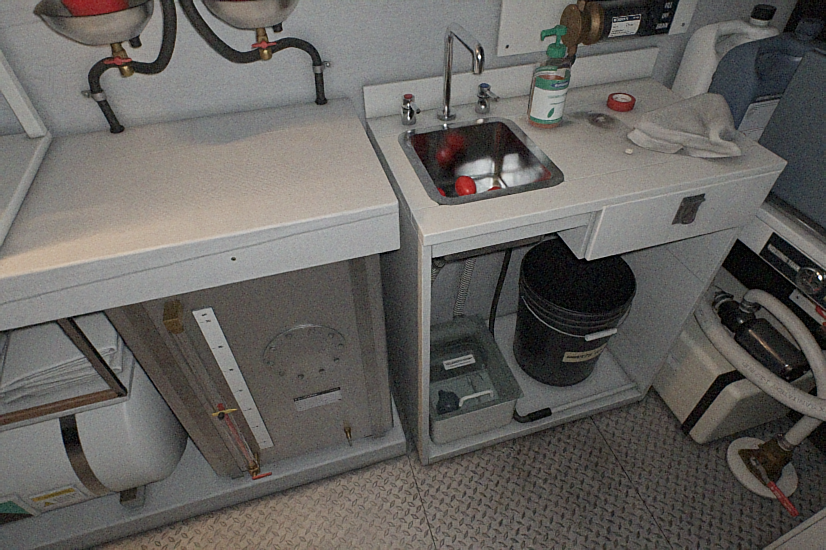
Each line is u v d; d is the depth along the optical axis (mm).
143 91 906
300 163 833
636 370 1479
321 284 897
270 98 981
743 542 1218
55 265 654
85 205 752
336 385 1124
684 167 901
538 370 1477
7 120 874
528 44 1050
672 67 1215
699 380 1326
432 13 962
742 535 1230
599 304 1514
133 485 1105
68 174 817
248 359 977
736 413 1288
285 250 746
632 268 1395
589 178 879
